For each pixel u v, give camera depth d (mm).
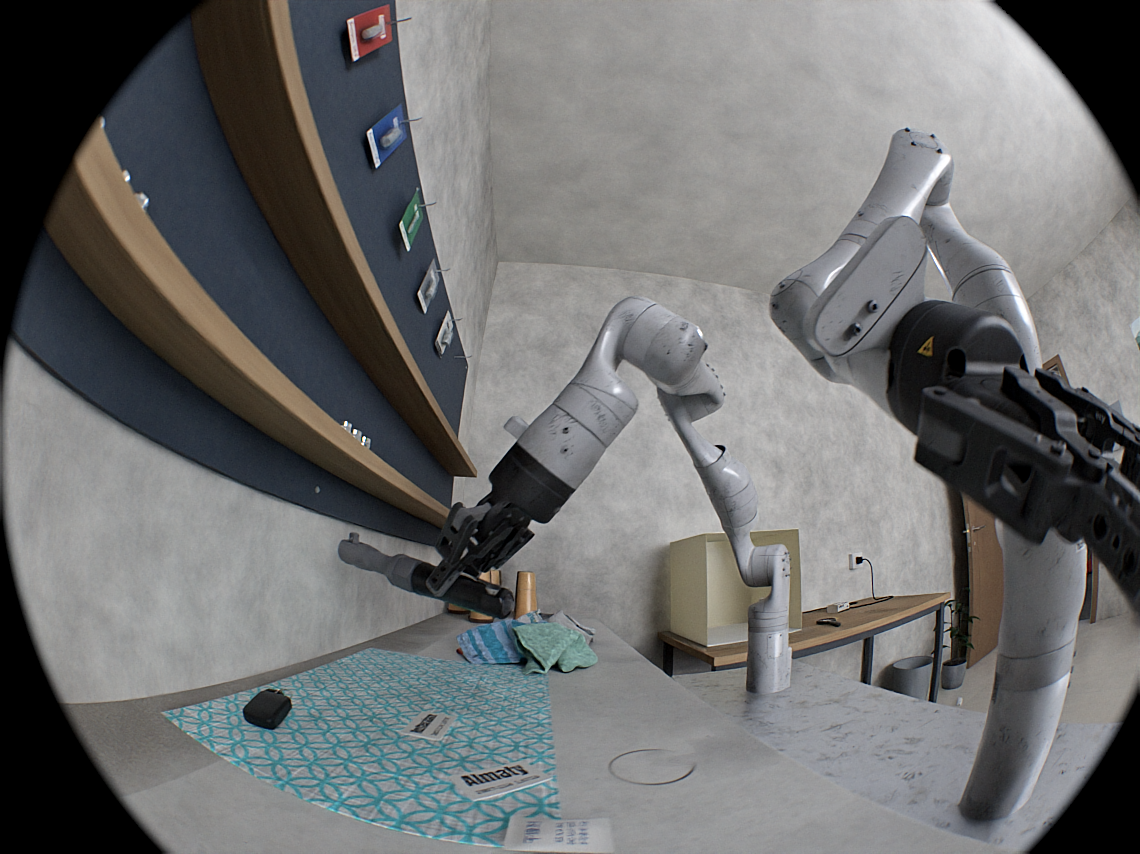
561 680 518
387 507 750
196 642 189
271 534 363
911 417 138
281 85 127
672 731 313
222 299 233
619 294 2104
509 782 203
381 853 89
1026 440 52
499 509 341
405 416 817
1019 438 54
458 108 801
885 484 1965
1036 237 994
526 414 1804
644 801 184
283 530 391
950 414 79
